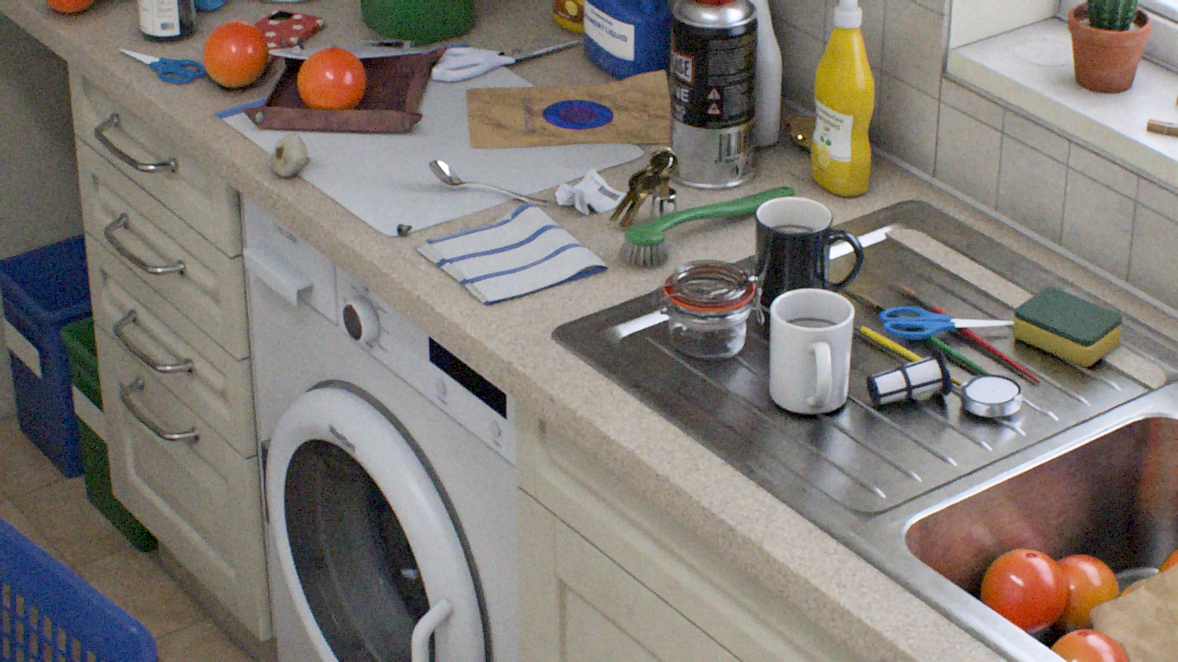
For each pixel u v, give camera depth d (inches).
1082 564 95.33
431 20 126.80
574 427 98.36
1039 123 107.70
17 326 158.46
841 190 113.02
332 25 129.68
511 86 123.12
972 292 106.25
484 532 111.99
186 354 132.12
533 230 109.43
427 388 112.05
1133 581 99.80
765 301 104.57
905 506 92.15
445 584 113.31
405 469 114.08
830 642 91.71
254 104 121.30
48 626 146.01
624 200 109.90
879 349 102.23
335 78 117.46
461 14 127.78
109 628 129.54
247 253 120.86
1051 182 108.21
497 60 124.61
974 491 93.15
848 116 111.19
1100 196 105.99
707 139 112.76
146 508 143.18
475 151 117.02
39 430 160.88
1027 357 101.70
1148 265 104.82
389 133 118.65
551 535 105.65
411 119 117.31
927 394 99.28
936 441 96.37
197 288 128.93
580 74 124.47
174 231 128.46
